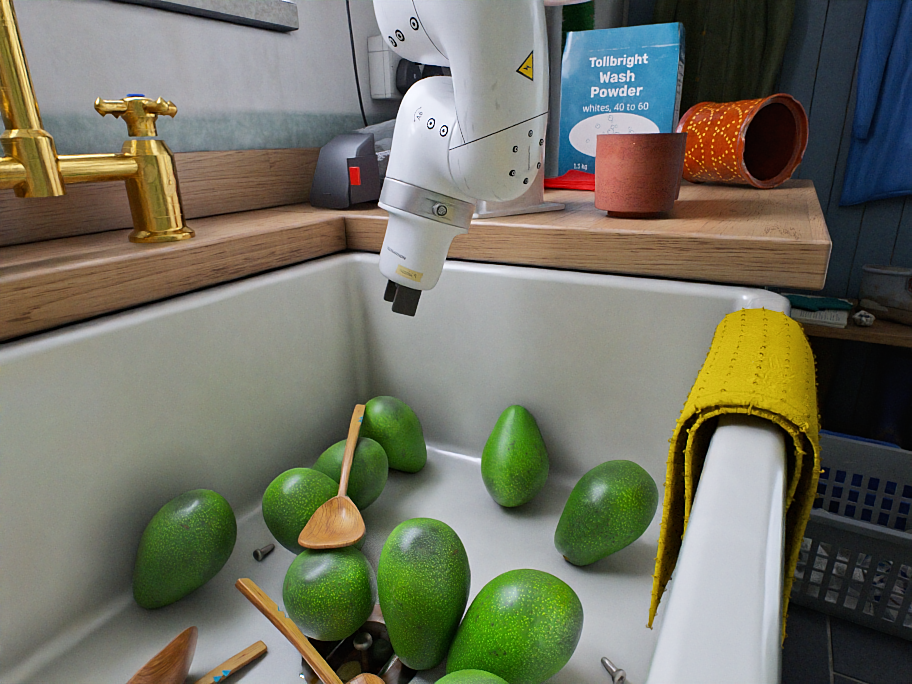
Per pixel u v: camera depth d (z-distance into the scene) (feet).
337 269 2.065
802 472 0.931
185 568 1.374
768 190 2.686
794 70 5.964
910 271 5.402
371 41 2.846
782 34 5.556
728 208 2.091
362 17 2.807
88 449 1.370
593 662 1.296
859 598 3.954
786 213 1.936
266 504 1.486
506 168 1.340
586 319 1.762
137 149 1.558
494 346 1.946
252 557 1.645
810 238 1.484
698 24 5.949
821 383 6.190
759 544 0.597
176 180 1.645
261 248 1.822
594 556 1.531
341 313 2.116
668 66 3.001
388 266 1.534
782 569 0.593
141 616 1.446
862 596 3.936
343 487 1.526
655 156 1.786
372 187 2.334
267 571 1.593
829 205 6.175
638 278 1.698
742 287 1.577
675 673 0.458
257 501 1.859
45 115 1.688
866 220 6.061
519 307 1.859
